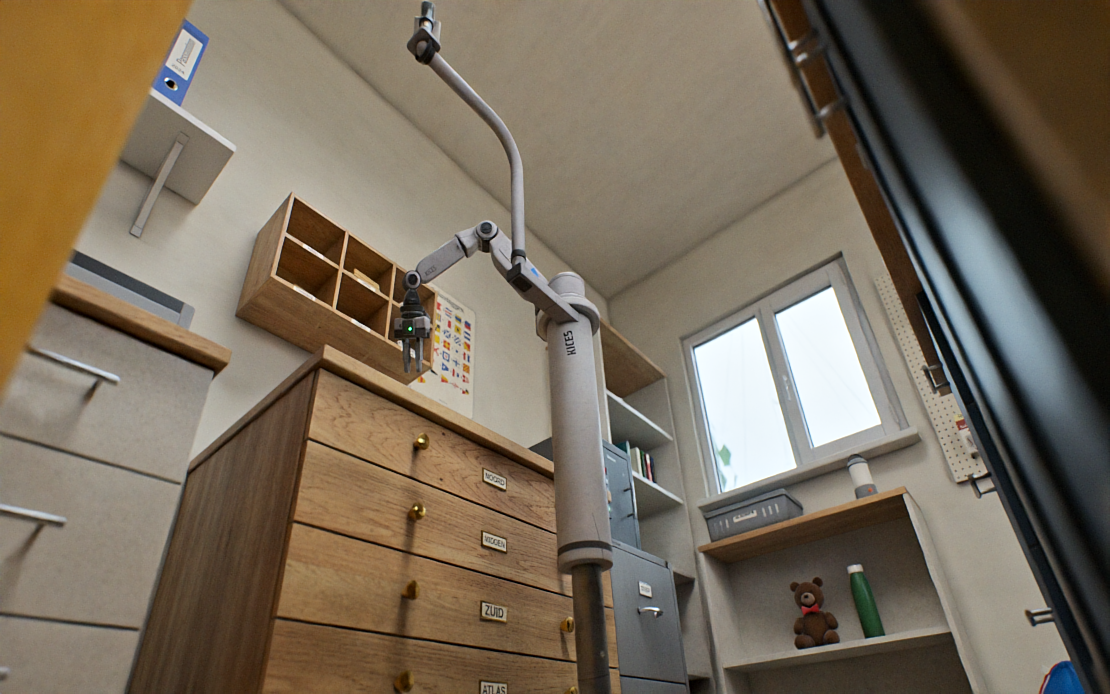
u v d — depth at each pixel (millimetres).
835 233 2971
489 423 2521
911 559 2259
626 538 2127
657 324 3593
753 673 2512
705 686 2607
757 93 2793
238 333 1727
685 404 3246
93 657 754
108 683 757
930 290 643
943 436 2314
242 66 2093
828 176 3114
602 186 3194
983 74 201
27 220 278
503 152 2988
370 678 991
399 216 2513
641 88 2743
